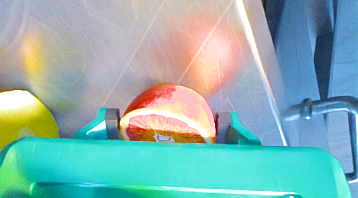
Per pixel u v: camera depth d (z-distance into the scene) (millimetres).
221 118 207
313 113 342
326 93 678
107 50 210
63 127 322
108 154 173
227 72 197
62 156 173
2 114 254
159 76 217
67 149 176
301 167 164
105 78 235
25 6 198
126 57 210
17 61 248
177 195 156
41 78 259
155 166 166
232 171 163
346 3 936
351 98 320
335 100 325
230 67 193
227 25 169
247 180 159
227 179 159
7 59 250
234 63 189
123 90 241
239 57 185
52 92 272
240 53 182
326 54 732
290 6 277
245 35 171
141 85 230
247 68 190
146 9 174
